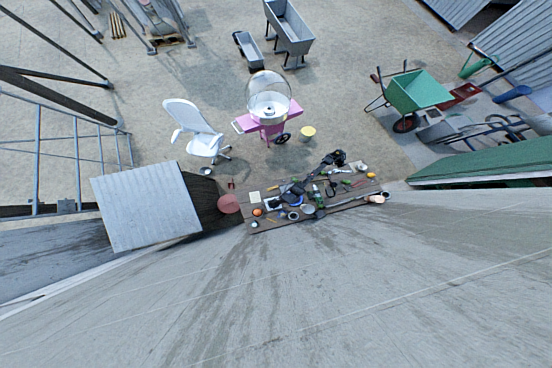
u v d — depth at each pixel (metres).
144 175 1.131
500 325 0.193
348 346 0.213
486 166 1.237
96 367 0.283
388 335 0.214
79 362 0.305
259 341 0.253
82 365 0.295
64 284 0.966
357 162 1.161
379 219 0.703
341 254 0.472
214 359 0.242
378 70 1.790
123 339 0.338
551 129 1.334
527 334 0.178
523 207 0.479
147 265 0.922
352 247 0.499
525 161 1.044
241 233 1.173
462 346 0.182
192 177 1.388
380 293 0.288
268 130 1.550
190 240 1.444
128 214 1.101
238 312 0.333
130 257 1.338
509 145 1.409
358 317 0.252
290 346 0.233
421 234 0.470
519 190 0.630
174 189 1.138
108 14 2.837
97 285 0.776
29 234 1.085
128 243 1.077
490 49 2.468
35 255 1.072
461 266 0.304
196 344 0.278
